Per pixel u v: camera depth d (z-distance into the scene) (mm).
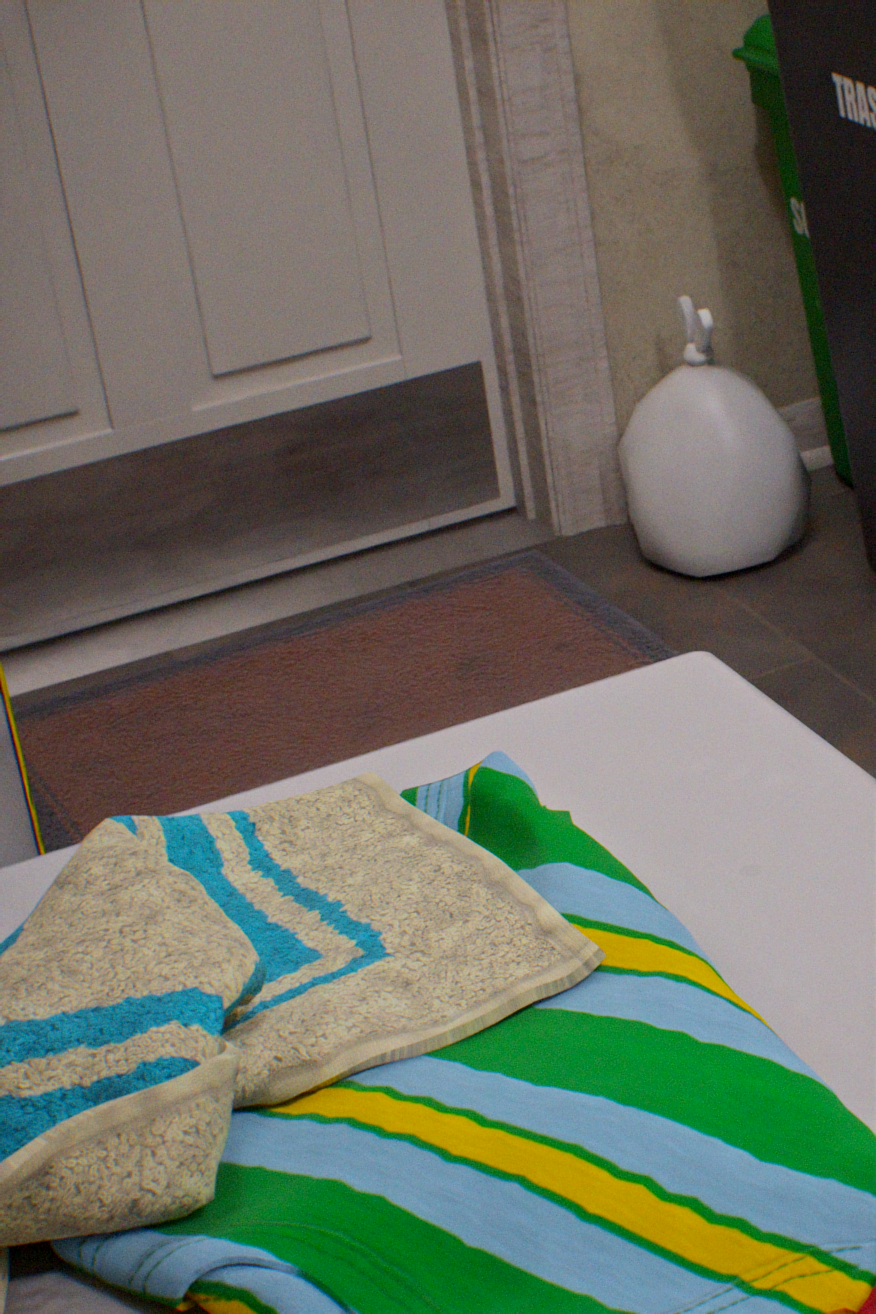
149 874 780
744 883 840
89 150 3257
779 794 887
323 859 856
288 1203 695
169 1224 699
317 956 797
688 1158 690
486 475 3645
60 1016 730
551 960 777
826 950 802
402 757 935
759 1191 679
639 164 3486
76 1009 731
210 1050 718
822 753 909
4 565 3381
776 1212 673
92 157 3262
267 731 3159
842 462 3631
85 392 3367
